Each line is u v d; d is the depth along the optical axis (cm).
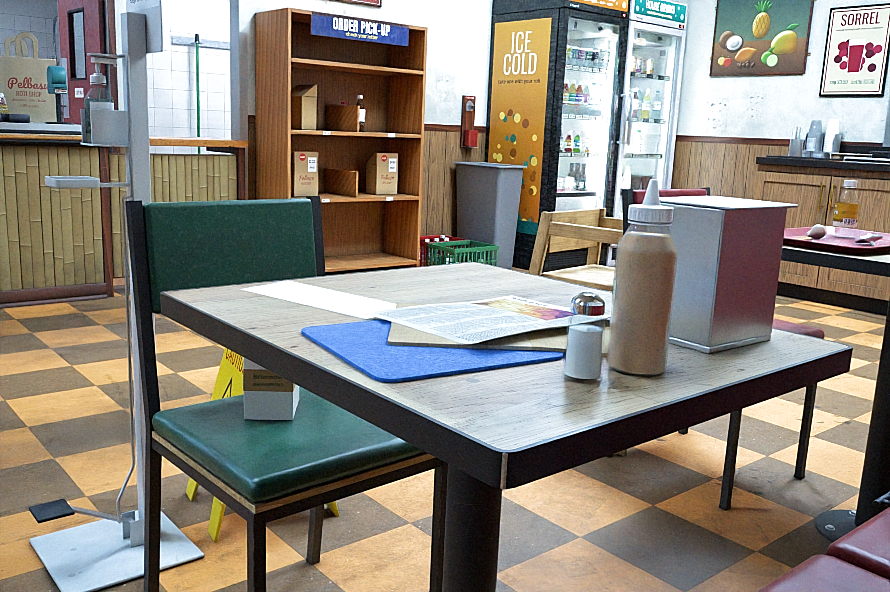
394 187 538.0
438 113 583.4
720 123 627.4
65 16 676.0
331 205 538.3
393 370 80.1
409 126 535.6
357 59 530.9
